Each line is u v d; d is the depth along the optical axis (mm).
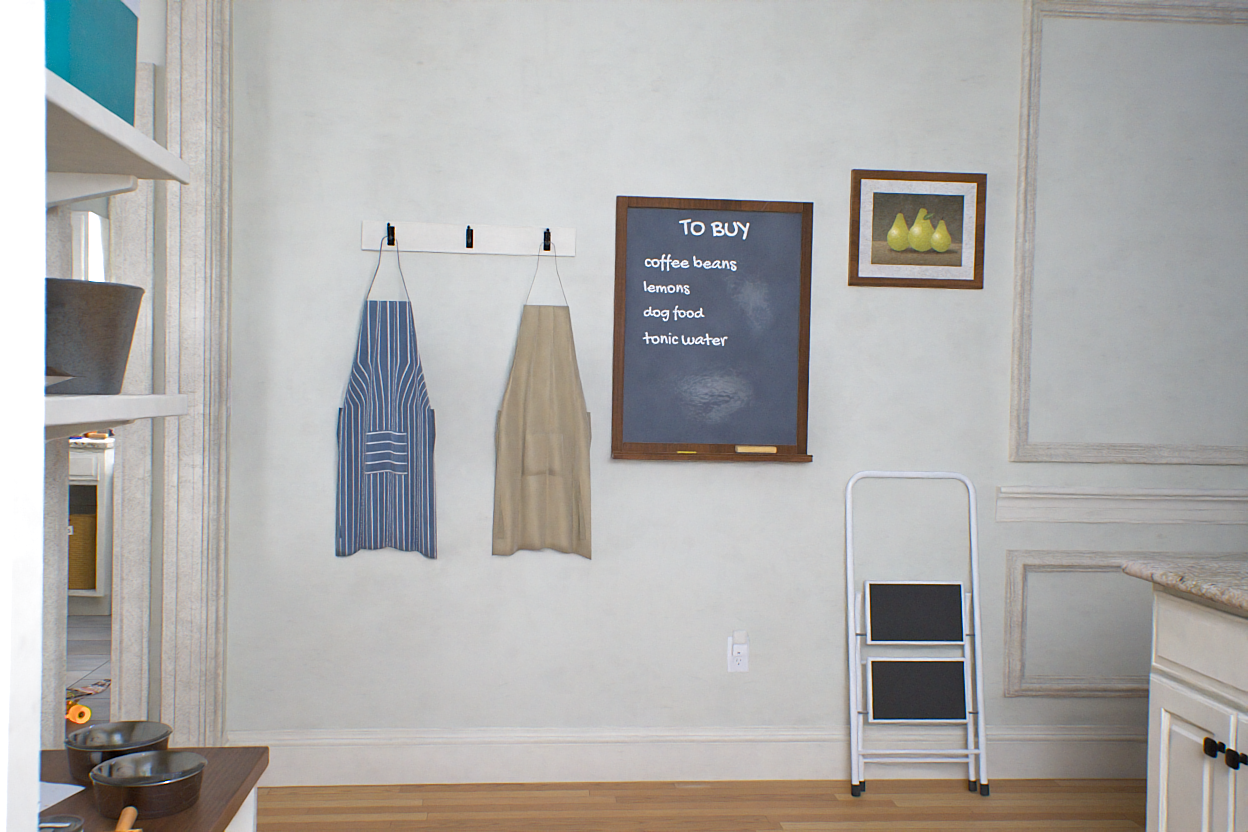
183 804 1740
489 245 3595
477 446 3628
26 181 653
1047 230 3777
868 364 3735
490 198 3611
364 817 3337
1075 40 3768
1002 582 3795
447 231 3582
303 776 3588
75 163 1884
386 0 3566
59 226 2168
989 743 3787
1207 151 3819
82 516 6101
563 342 3572
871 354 3735
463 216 3605
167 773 1844
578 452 3582
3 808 642
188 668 3327
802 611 3737
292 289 3563
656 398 3661
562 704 3674
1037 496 3768
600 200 3642
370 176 3576
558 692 3672
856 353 3731
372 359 3524
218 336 3345
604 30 3629
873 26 3707
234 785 1856
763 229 3678
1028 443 3778
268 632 3585
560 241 3614
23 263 650
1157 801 2300
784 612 3732
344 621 3605
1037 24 3739
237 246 3545
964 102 3741
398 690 3626
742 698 3727
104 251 6521
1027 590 3801
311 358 3574
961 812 3479
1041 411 3792
